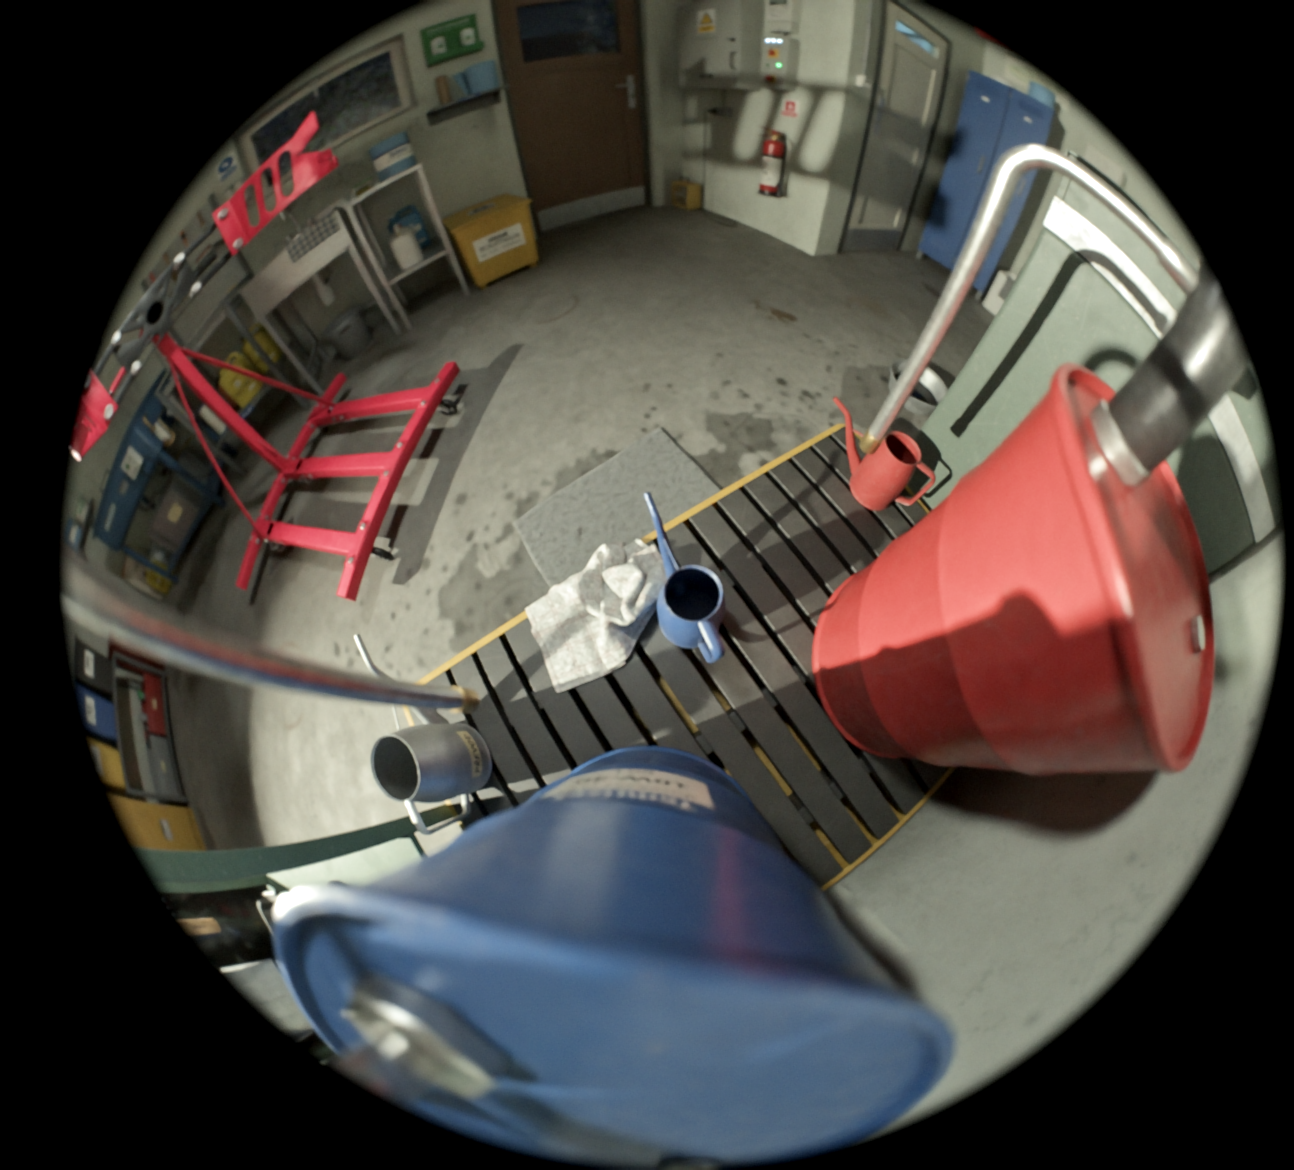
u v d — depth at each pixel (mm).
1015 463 214
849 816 537
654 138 1387
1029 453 194
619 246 1594
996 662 220
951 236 1364
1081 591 136
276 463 875
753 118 1020
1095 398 181
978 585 245
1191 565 110
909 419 1070
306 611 851
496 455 1031
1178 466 160
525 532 927
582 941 70
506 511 956
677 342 1203
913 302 1419
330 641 816
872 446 446
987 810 386
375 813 638
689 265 1465
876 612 439
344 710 742
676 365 1152
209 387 445
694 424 1049
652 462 997
